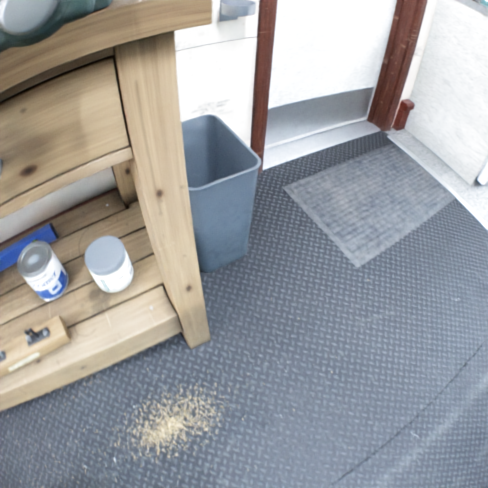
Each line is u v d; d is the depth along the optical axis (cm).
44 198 91.7
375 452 77.8
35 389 66.0
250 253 117.3
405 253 121.0
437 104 147.6
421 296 109.8
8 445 66.4
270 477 73.3
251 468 74.8
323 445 79.4
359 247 120.6
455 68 126.7
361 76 146.7
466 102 131.1
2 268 78.7
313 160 149.8
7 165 29.5
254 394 88.3
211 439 79.4
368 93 159.0
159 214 49.7
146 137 38.8
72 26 21.3
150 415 81.9
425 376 91.7
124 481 68.4
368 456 76.8
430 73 141.5
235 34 88.6
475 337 99.6
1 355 59.8
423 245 123.9
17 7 7.7
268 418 84.1
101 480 67.3
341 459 76.6
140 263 84.7
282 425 83.0
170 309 77.6
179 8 25.9
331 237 123.2
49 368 64.7
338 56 129.7
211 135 103.9
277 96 130.9
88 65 28.0
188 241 58.4
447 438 78.1
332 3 105.6
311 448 78.8
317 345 98.2
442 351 96.9
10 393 60.7
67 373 69.2
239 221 98.6
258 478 73.0
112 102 33.0
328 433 81.6
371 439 80.1
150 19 25.3
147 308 77.2
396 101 155.7
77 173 36.7
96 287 79.4
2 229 87.6
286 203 132.5
